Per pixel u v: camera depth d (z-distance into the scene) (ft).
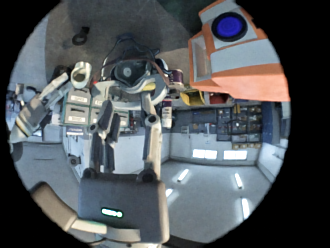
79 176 8.194
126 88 0.783
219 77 0.298
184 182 10.567
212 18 0.261
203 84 0.500
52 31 0.320
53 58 0.650
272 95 0.195
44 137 17.021
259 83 0.187
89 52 0.744
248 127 10.622
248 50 0.165
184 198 7.253
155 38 0.635
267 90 0.191
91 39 0.579
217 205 4.861
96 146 0.303
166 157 19.664
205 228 2.777
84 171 0.233
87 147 6.876
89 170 0.235
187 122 19.418
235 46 0.210
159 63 0.766
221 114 15.204
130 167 11.771
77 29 0.425
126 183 0.203
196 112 16.852
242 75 0.209
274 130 4.620
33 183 3.488
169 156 20.865
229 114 14.189
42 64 3.329
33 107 0.369
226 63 0.264
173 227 3.682
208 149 15.998
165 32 0.560
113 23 0.462
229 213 3.204
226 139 14.035
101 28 0.488
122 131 10.234
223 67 0.279
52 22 0.240
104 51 0.771
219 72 0.293
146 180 0.204
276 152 3.975
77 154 8.202
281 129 3.688
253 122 10.849
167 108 2.083
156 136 0.305
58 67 0.799
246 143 10.483
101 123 0.359
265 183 3.596
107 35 0.573
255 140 10.110
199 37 0.490
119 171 10.321
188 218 4.375
